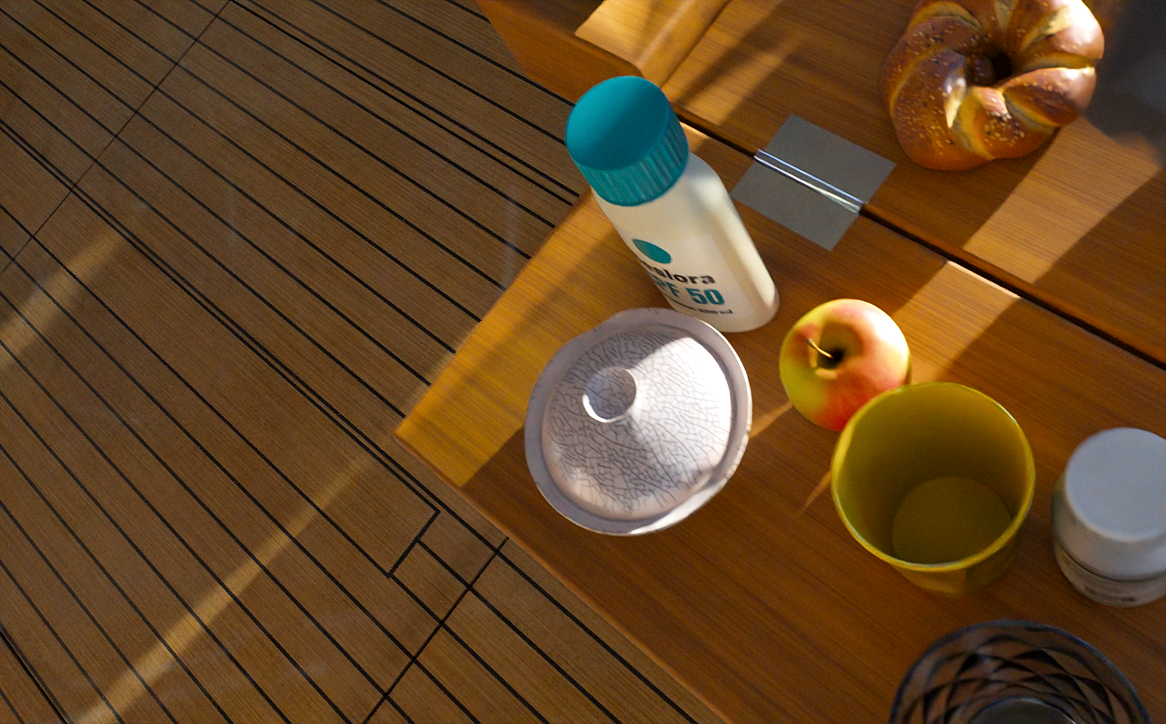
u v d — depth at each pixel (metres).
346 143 1.811
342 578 1.511
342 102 1.849
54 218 2.003
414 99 1.793
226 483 1.642
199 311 1.790
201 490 1.654
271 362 1.697
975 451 0.492
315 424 1.623
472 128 1.726
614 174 0.464
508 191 1.655
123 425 1.759
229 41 2.011
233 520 1.613
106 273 1.901
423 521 1.498
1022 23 0.570
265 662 1.506
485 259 1.623
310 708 1.456
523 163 1.664
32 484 1.782
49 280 1.948
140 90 2.051
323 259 1.736
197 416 1.710
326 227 1.759
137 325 1.828
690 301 0.573
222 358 1.735
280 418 1.650
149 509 1.677
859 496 0.481
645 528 0.520
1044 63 0.561
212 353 1.746
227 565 1.587
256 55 1.971
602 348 0.553
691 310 0.586
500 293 1.592
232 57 1.992
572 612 1.375
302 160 1.833
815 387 0.518
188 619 1.577
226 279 1.795
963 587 0.480
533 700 1.351
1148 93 0.068
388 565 1.492
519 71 1.734
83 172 2.023
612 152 0.464
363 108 1.827
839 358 0.525
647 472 0.518
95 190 1.992
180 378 1.752
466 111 1.743
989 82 0.585
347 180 1.780
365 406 1.603
